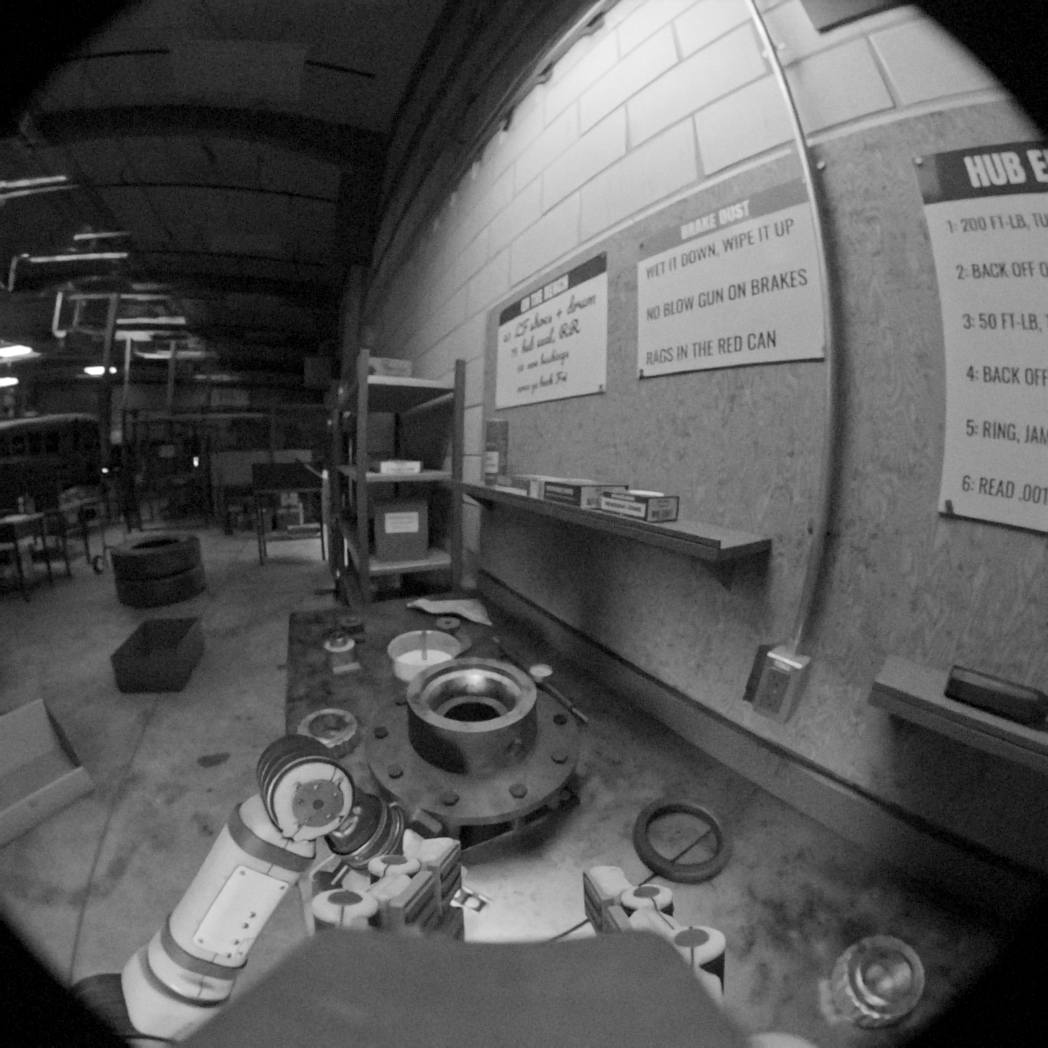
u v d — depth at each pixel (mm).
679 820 479
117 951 360
